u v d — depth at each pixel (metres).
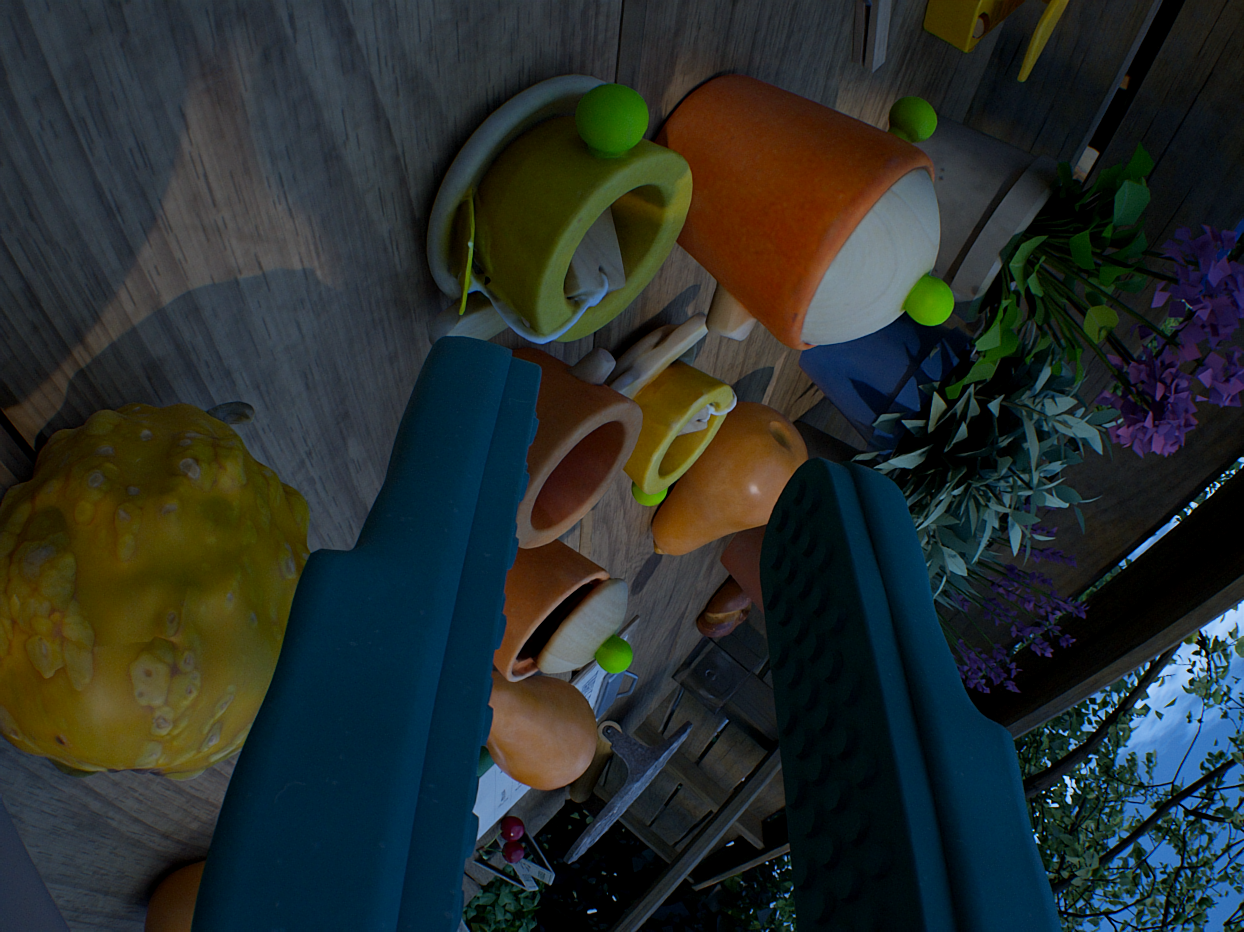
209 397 0.172
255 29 0.115
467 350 0.082
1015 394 0.480
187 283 0.145
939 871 0.059
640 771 0.924
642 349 0.319
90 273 0.123
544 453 0.242
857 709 0.073
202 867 0.298
